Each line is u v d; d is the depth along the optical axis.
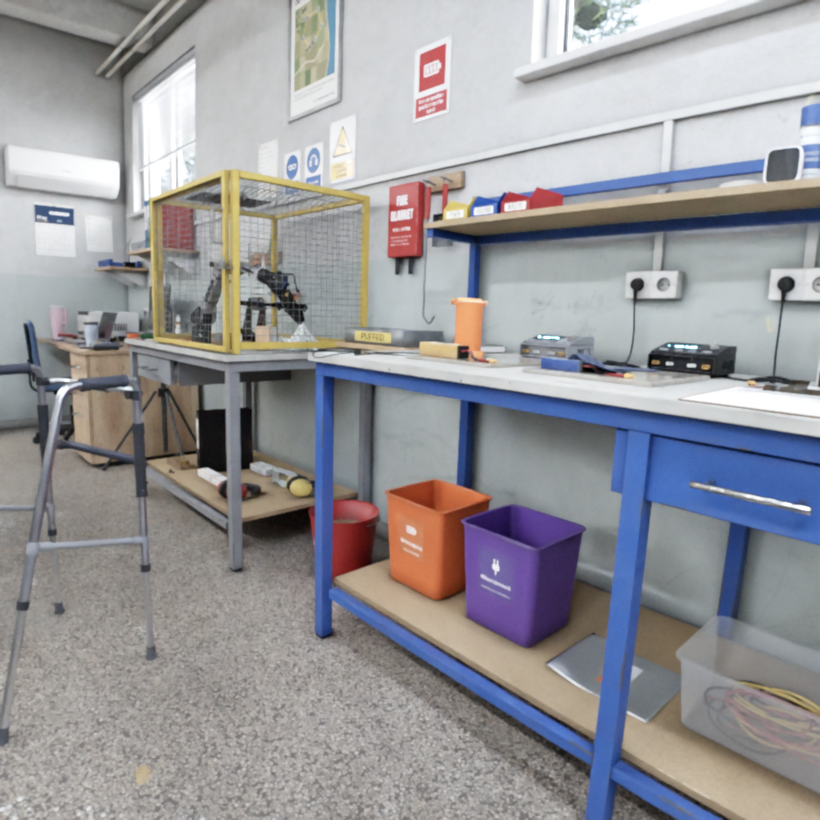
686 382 1.188
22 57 4.254
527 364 1.449
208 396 3.944
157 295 2.621
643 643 1.466
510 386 1.141
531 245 1.923
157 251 2.592
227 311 2.088
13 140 4.304
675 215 1.475
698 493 0.918
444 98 2.142
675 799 0.992
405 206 2.292
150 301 4.166
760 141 1.395
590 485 1.838
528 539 1.645
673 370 1.367
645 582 1.725
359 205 2.570
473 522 1.565
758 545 1.482
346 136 2.591
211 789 1.198
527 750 1.349
